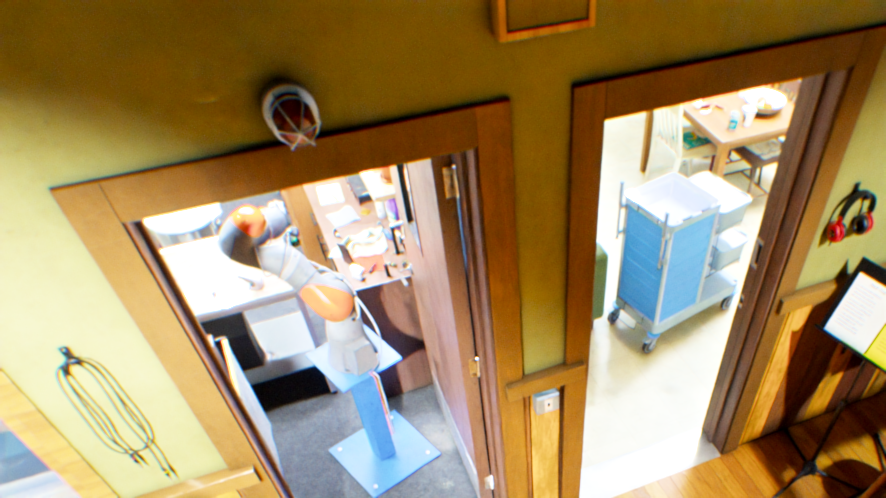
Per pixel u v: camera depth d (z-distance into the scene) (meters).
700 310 4.359
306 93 1.555
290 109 1.504
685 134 5.059
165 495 2.288
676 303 4.165
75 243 1.617
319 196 3.876
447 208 2.189
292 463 3.757
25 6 1.274
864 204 2.750
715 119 4.607
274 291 3.408
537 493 3.351
